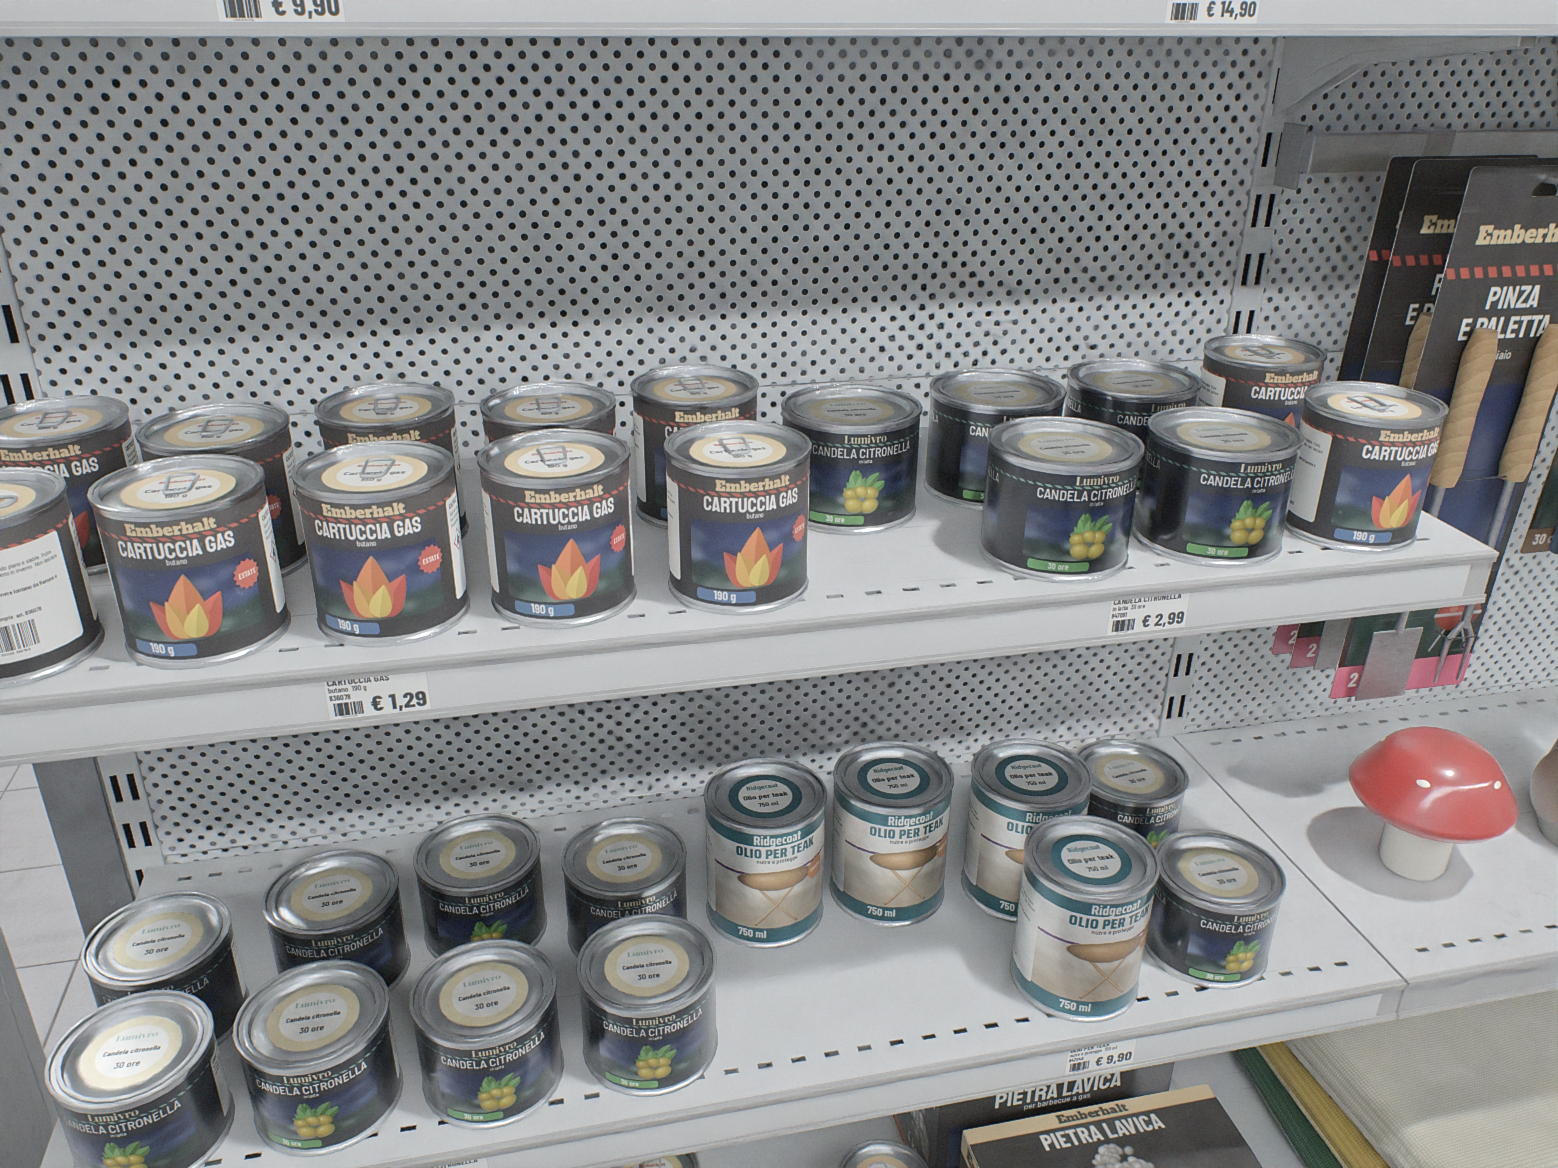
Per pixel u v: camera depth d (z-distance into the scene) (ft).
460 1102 2.707
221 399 3.048
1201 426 2.741
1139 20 2.158
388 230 2.968
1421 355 3.135
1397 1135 3.671
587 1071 2.885
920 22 2.077
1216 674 4.300
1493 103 3.480
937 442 2.952
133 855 3.523
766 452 2.423
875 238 3.361
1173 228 3.424
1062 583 2.575
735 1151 4.146
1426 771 3.332
